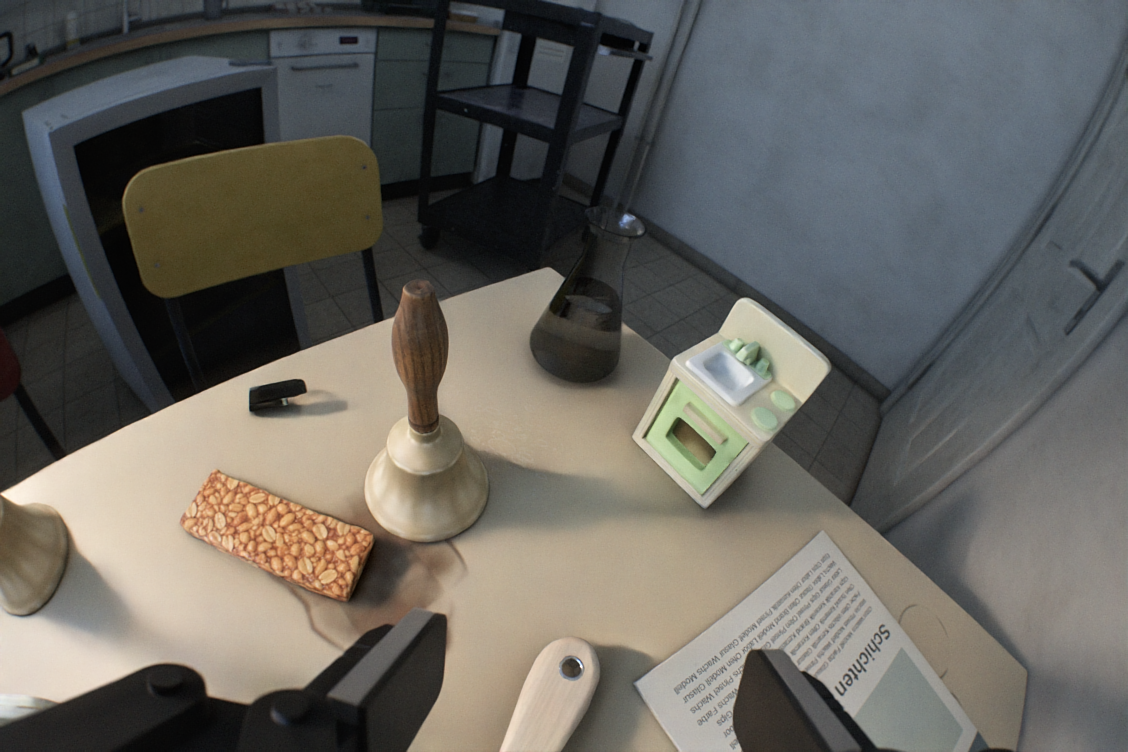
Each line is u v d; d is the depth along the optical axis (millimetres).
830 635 260
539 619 235
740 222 2085
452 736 177
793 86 1618
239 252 511
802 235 1896
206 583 186
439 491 241
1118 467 326
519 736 169
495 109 1327
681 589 269
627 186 2450
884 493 1150
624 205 2456
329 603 206
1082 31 692
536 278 483
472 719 186
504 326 410
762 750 63
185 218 431
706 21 1716
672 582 272
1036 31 836
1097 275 605
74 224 429
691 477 320
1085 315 584
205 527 195
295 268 1007
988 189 1256
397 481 234
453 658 206
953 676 250
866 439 1672
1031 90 968
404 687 62
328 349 332
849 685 234
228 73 575
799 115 1662
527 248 1568
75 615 134
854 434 1673
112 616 147
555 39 1123
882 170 1529
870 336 1850
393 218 1924
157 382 730
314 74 1315
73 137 358
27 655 99
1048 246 988
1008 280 1209
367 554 225
